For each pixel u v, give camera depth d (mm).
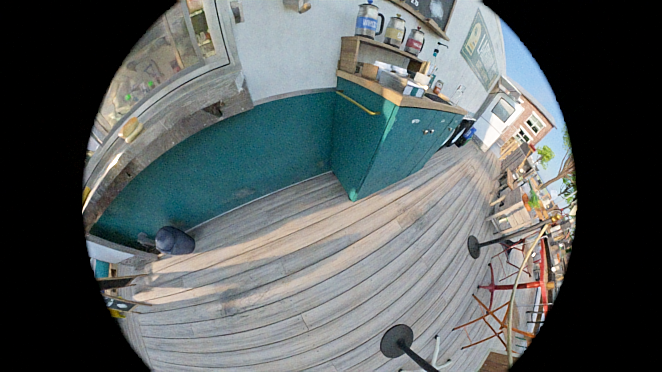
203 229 875
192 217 763
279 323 617
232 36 183
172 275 599
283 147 767
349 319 664
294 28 252
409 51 381
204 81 259
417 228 1021
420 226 1032
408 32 326
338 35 324
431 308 667
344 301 728
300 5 148
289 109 574
